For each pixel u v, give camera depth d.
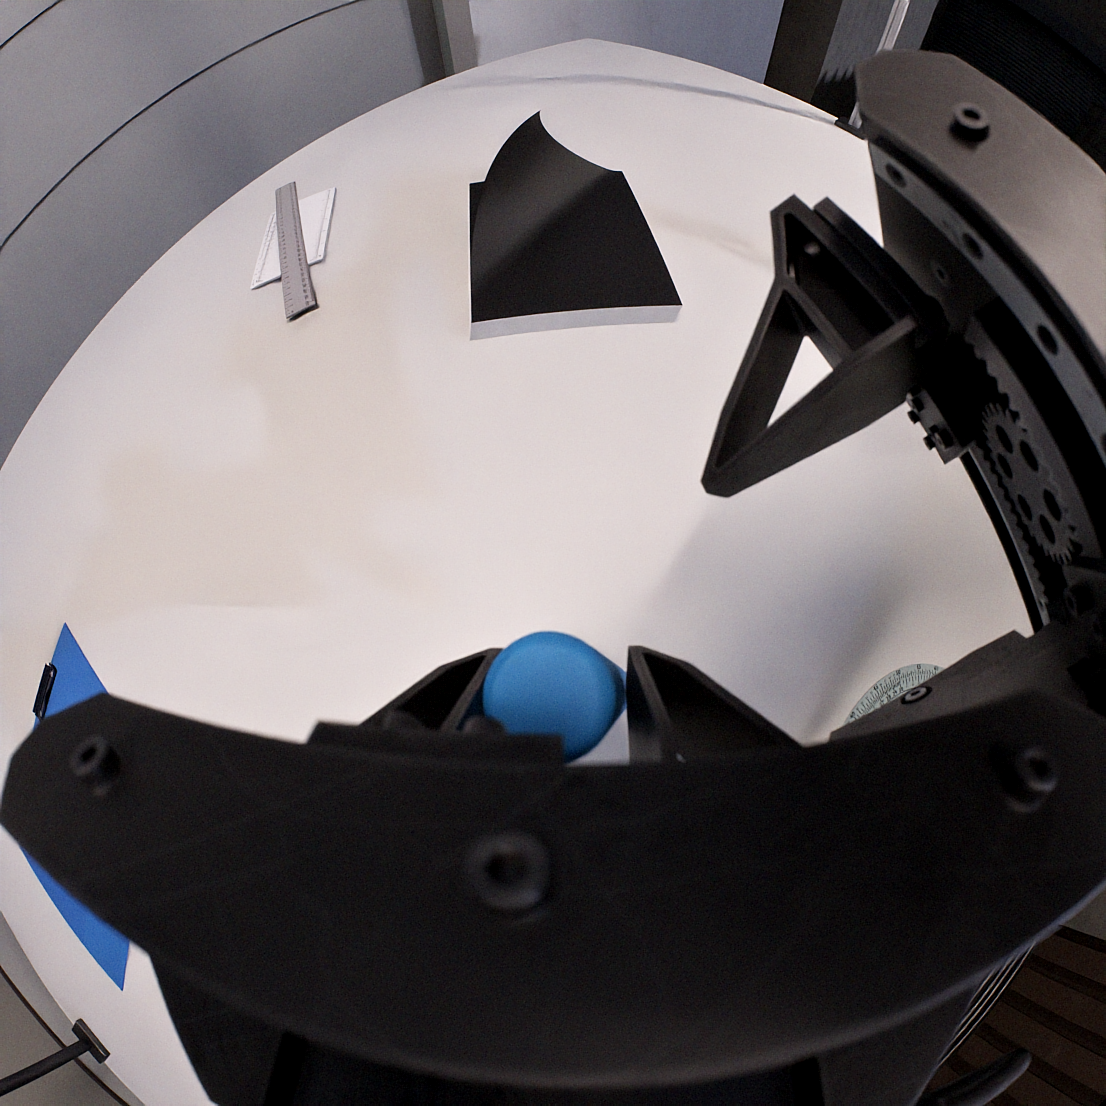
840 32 0.945
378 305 0.318
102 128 0.270
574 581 0.252
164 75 0.283
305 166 0.418
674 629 0.243
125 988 0.152
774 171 0.376
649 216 0.341
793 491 0.263
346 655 0.244
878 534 0.253
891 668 0.229
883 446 0.270
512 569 0.255
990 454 0.060
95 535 0.276
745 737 0.069
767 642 0.238
